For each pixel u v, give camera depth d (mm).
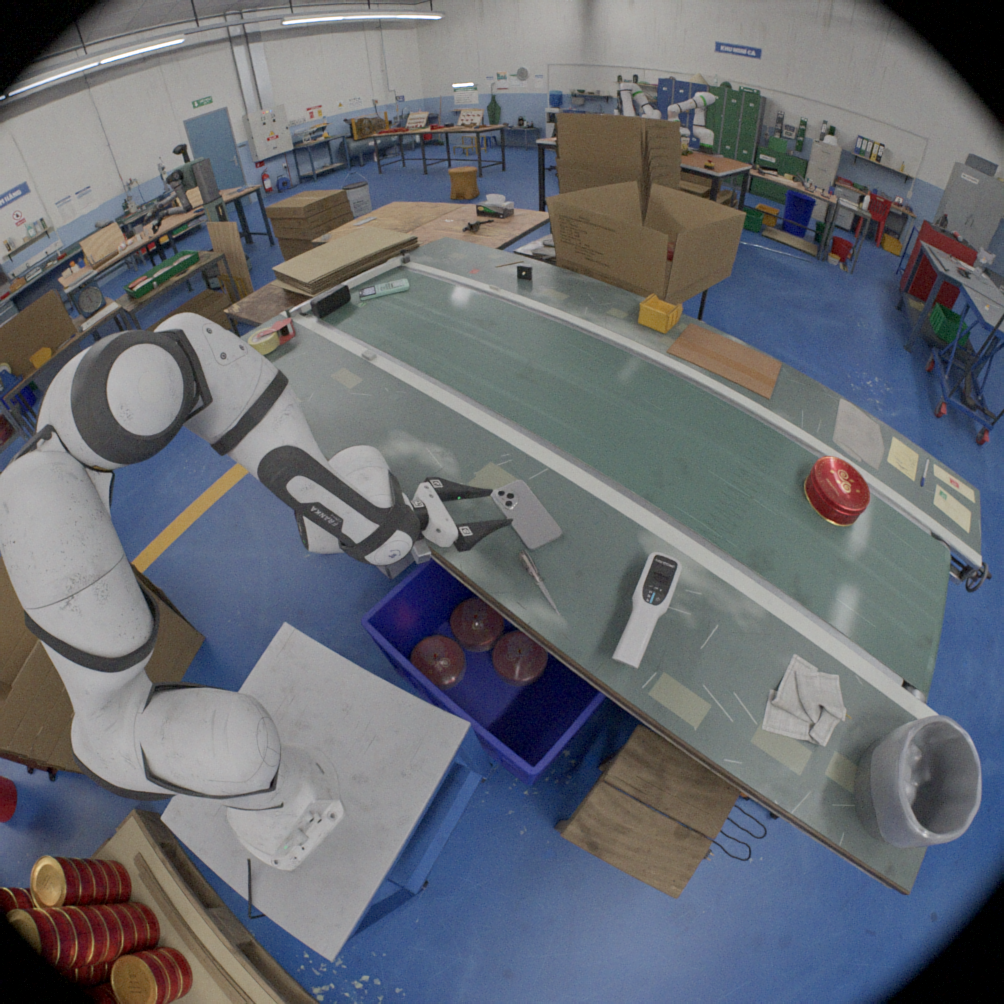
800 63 3839
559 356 1273
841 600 752
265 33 4706
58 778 1122
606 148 2543
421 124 6010
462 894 1020
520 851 1102
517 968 857
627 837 748
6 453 2586
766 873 943
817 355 2585
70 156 3688
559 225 1664
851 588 765
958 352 2391
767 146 5229
